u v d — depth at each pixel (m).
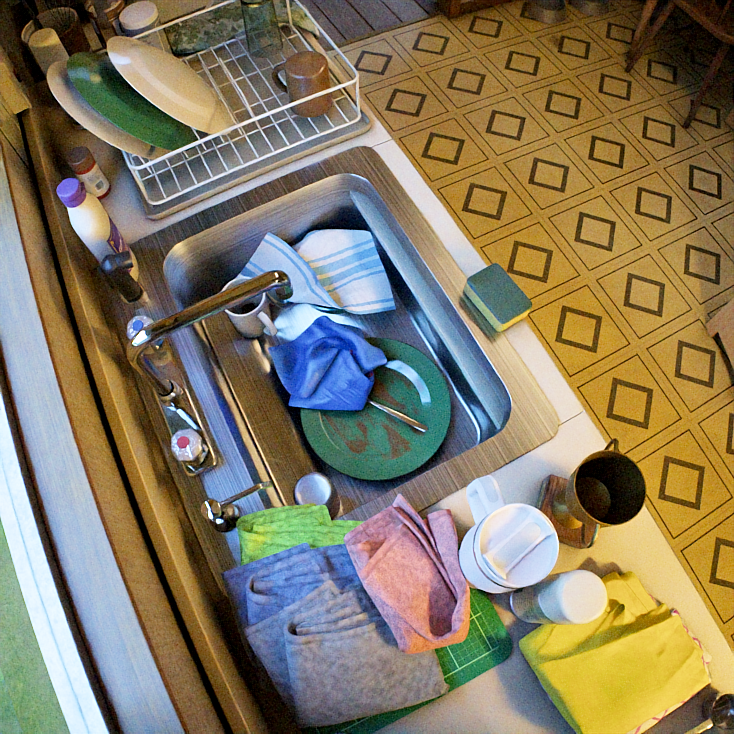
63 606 0.540
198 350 0.929
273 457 1.017
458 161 2.177
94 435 0.709
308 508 0.794
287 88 1.001
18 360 0.658
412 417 1.031
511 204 2.095
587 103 2.292
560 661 0.692
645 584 0.752
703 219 2.062
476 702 0.707
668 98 2.308
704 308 1.921
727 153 2.189
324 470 1.006
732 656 0.709
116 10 1.038
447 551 0.723
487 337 0.891
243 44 1.165
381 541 0.736
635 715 0.650
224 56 1.153
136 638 0.542
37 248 0.807
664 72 2.372
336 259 1.089
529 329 0.899
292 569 0.725
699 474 1.709
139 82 0.843
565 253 2.012
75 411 0.678
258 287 0.712
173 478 0.824
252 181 1.022
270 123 1.070
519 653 0.728
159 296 0.935
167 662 0.576
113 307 0.931
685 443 1.747
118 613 0.551
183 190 0.985
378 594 0.677
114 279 0.851
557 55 2.409
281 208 1.026
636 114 2.268
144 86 0.847
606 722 0.644
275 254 1.086
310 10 2.566
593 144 2.203
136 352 0.696
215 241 1.015
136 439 0.784
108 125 0.858
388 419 1.031
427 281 0.966
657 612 0.723
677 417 1.779
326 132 1.025
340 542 0.766
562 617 0.557
